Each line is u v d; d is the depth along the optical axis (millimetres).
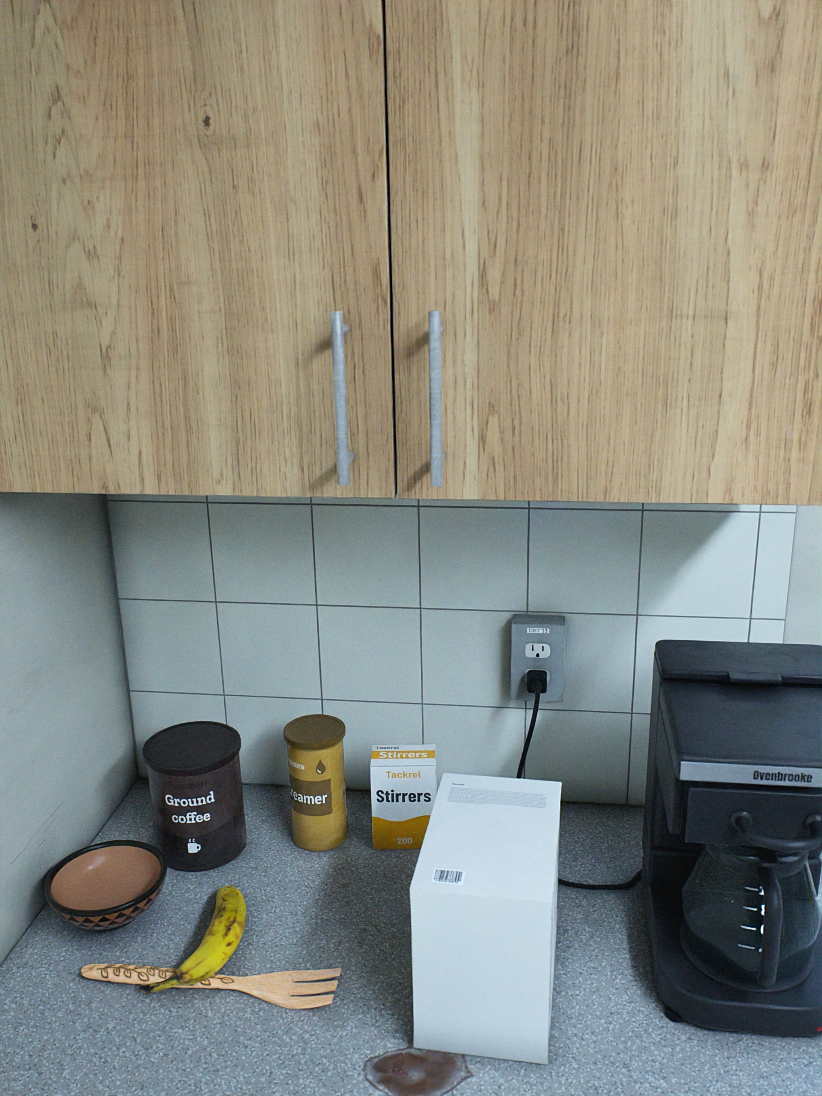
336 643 1456
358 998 1122
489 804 1127
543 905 968
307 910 1267
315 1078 1019
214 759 1316
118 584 1474
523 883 994
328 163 945
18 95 964
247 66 928
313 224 964
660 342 955
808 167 891
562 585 1382
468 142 922
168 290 1003
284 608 1450
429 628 1429
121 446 1062
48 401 1058
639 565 1359
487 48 896
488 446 1009
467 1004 1022
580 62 889
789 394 953
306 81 925
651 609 1375
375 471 1033
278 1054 1049
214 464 1054
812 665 1131
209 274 993
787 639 1366
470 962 1005
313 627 1453
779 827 988
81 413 1057
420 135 926
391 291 988
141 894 1257
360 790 1533
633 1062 1030
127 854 1306
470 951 1001
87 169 977
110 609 1467
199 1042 1067
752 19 861
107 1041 1071
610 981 1139
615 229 929
